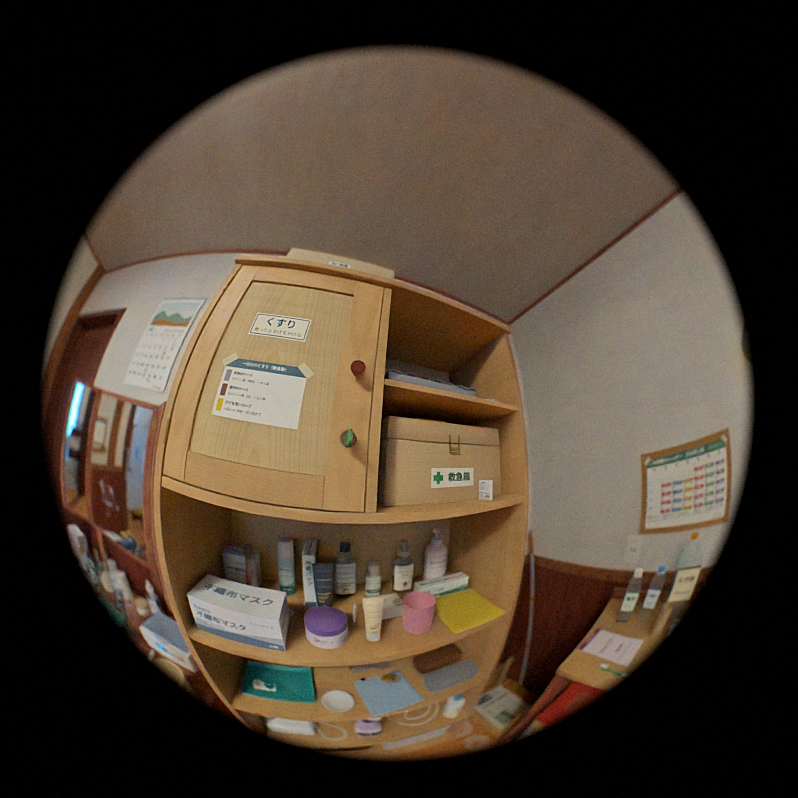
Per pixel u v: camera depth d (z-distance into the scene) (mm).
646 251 244
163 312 430
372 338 355
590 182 215
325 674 205
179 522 179
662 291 240
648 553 198
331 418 290
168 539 137
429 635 240
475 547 476
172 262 474
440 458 393
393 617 307
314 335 323
